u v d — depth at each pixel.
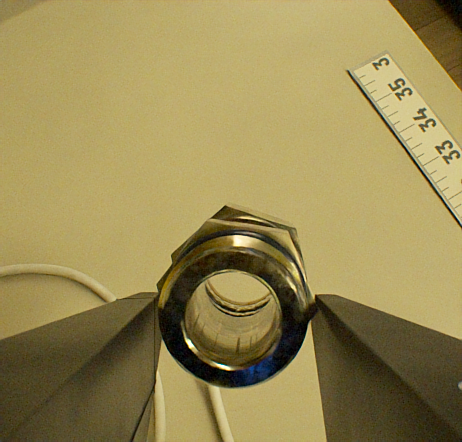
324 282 0.289
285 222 0.145
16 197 0.296
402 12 1.436
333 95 0.324
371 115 0.321
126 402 0.086
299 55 0.332
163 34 0.332
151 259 0.289
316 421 0.268
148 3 0.339
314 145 0.314
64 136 0.308
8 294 0.280
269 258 0.097
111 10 0.336
